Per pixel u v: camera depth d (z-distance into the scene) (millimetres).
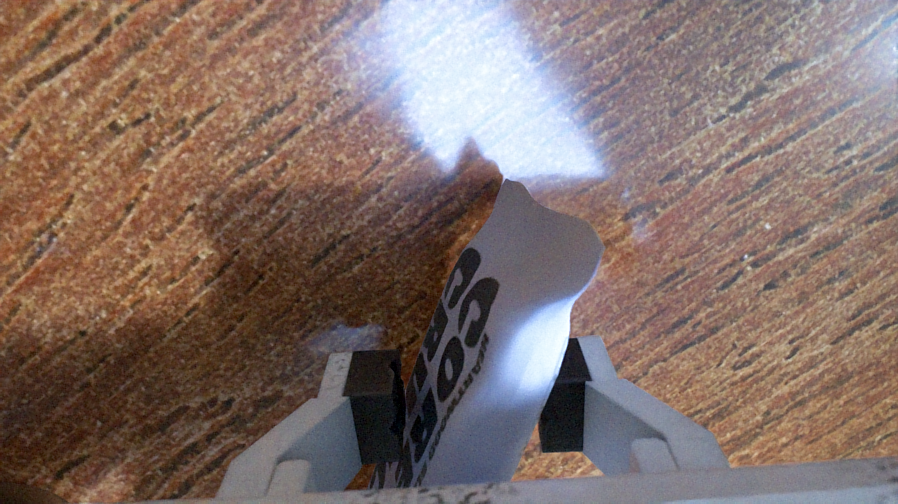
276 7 129
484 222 150
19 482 153
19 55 125
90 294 142
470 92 140
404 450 130
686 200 157
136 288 143
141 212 138
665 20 142
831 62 151
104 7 124
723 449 183
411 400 136
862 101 155
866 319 176
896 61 153
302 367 155
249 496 84
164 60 129
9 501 146
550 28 139
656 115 148
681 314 167
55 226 136
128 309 144
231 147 136
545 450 121
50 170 132
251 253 144
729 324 170
